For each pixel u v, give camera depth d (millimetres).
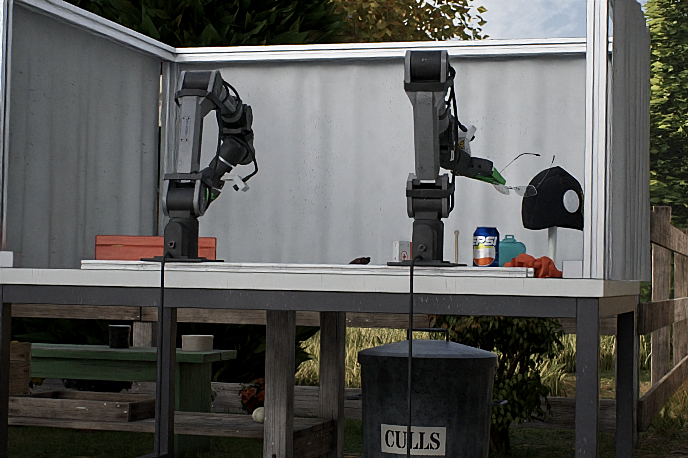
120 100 3818
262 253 4010
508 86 3826
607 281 2790
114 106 3775
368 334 13224
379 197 3924
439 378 3967
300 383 8390
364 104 3938
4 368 3084
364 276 2842
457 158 2876
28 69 3310
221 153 3362
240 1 7980
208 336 5689
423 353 3982
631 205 3080
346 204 3933
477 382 4020
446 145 3071
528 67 3805
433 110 2780
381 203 3921
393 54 3856
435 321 5874
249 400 6110
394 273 2838
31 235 3359
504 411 5741
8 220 3235
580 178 3759
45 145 3394
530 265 3187
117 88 3793
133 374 5552
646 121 3421
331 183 3962
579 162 3762
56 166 3467
